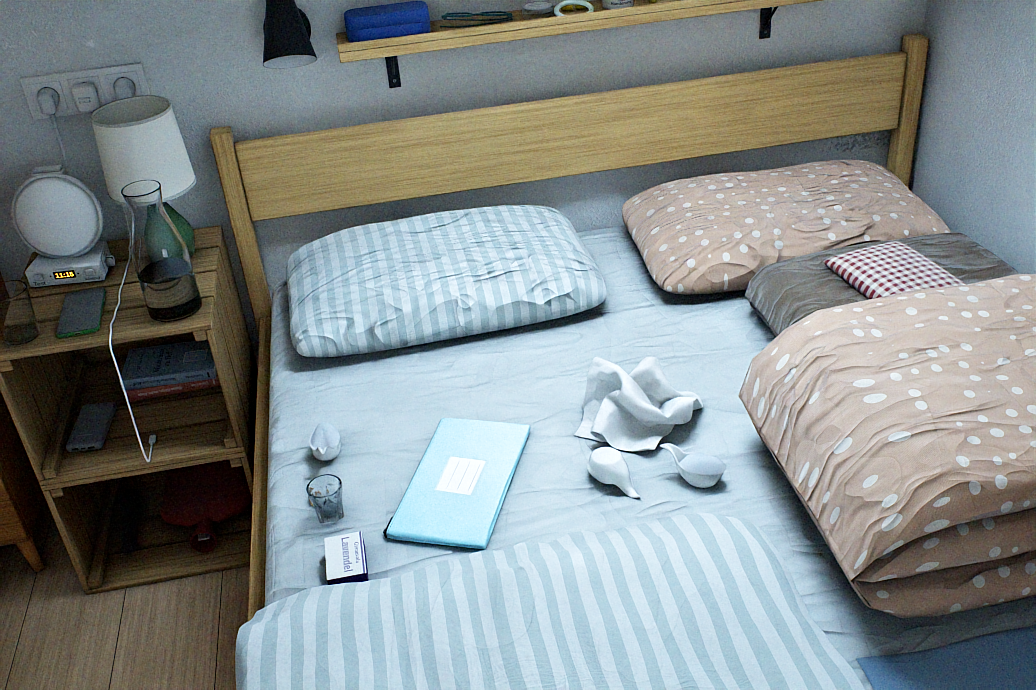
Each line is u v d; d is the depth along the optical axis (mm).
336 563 1464
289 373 1921
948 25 2209
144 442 2071
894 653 1308
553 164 2262
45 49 2007
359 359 1936
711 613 1204
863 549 1272
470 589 1263
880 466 1287
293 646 1212
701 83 2224
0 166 2108
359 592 1293
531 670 1155
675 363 1853
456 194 2316
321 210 2222
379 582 1354
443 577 1314
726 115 2273
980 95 2136
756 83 2246
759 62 2280
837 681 1127
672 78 2263
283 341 2016
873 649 1315
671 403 1699
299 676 1179
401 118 2203
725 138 2302
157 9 2005
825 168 2179
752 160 2402
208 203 2226
